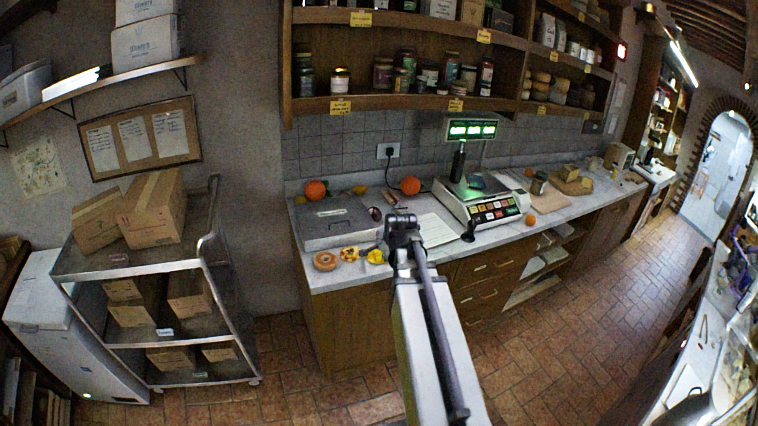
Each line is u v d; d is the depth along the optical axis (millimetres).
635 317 1747
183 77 944
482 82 1231
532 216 1311
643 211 2330
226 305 1186
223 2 850
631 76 2004
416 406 314
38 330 551
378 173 1521
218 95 1047
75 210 744
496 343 1717
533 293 1934
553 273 2082
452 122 1297
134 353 1136
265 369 1480
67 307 673
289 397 1352
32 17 384
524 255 1433
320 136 1314
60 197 876
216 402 1229
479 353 1658
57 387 690
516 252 1374
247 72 1047
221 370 1286
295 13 790
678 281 2032
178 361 1180
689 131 2880
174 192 893
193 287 1076
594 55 1376
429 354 377
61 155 800
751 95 1250
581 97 1646
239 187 1298
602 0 1293
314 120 1262
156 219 802
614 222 1965
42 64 500
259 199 1371
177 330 1018
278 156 1296
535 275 1749
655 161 2669
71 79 549
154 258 800
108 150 915
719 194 3827
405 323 424
